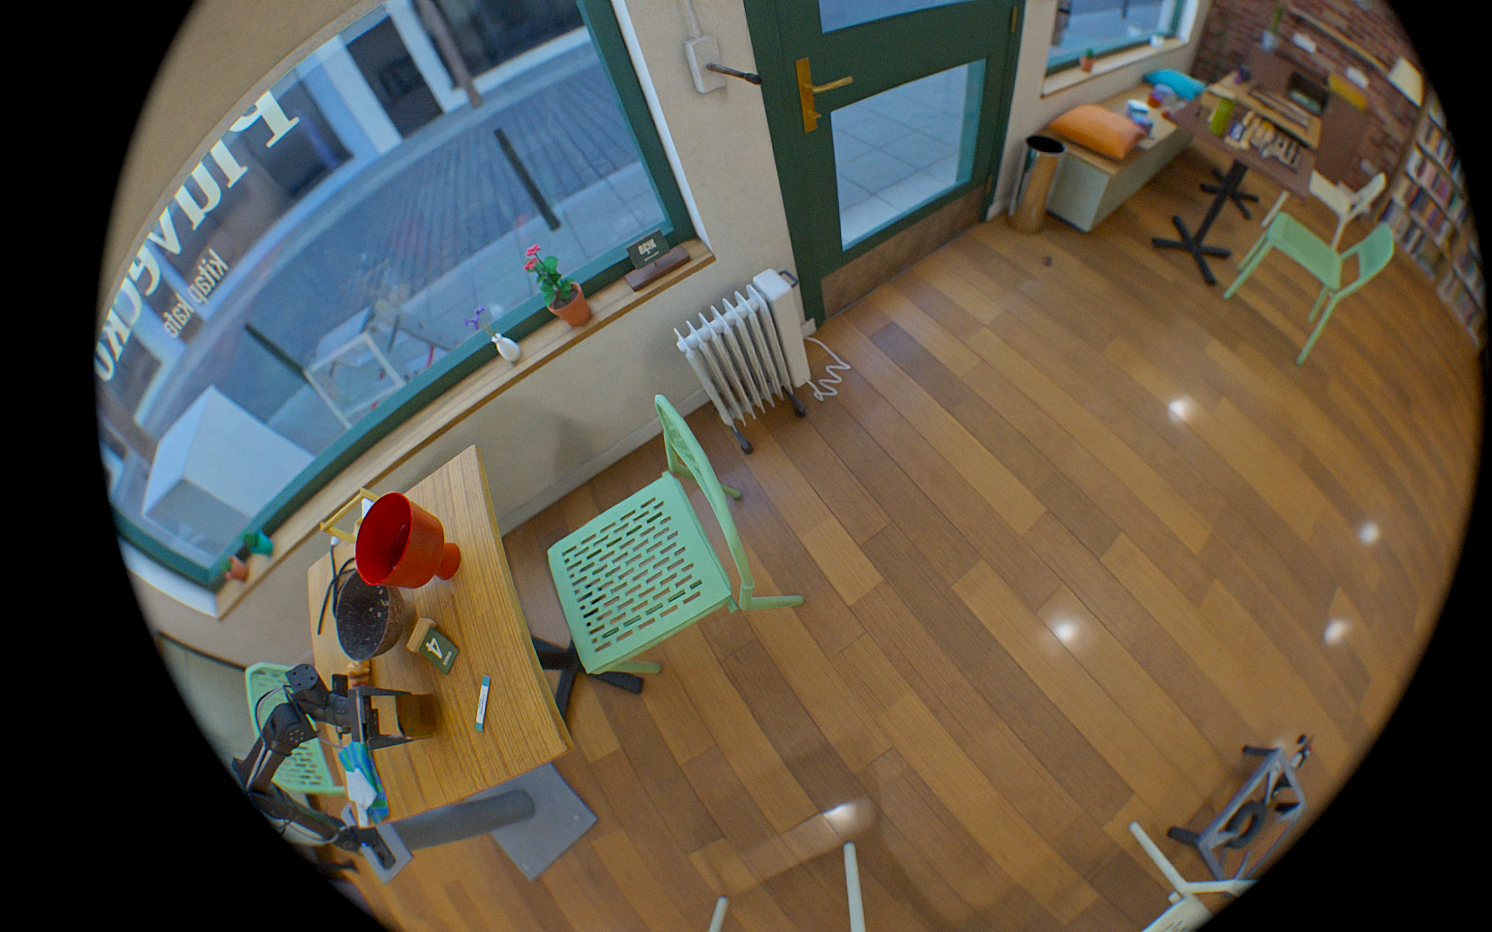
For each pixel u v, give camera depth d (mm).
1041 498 1338
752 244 1382
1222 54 2467
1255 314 1586
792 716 1071
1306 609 841
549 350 1158
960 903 648
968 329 1789
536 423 1300
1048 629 1098
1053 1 1370
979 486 1402
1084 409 1495
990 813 813
